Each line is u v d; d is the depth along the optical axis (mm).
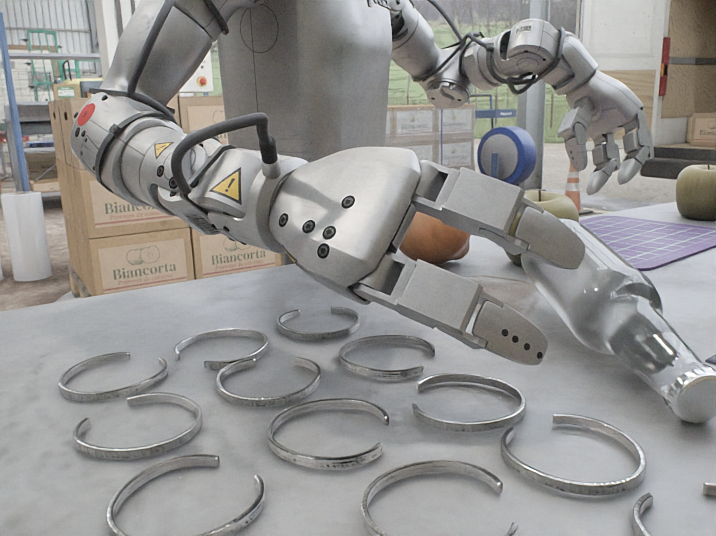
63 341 442
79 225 2609
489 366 381
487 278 569
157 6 517
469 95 906
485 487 262
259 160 393
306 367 387
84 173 2372
